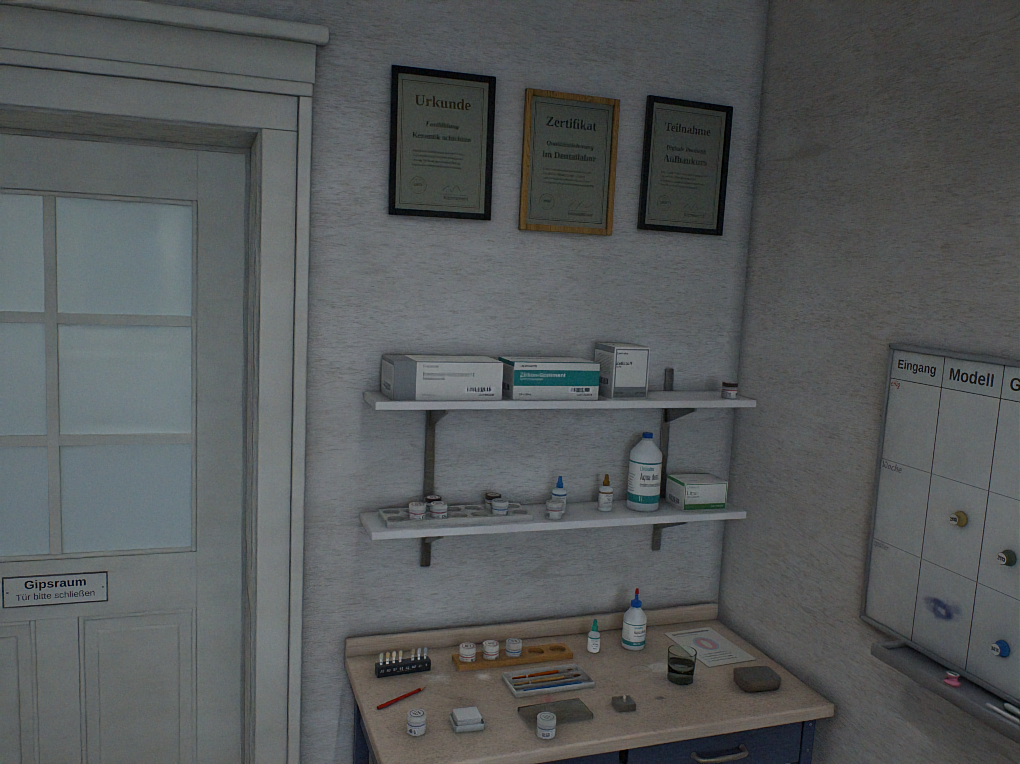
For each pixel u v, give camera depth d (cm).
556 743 178.7
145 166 217.5
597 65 216.2
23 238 212.2
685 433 239.9
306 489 206.7
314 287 200.7
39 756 229.1
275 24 184.8
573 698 197.9
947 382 172.0
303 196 194.4
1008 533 158.6
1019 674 156.1
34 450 219.7
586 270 223.0
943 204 174.8
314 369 203.4
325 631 213.3
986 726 164.3
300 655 209.3
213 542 236.1
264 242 194.0
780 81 224.8
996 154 162.9
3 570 219.5
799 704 200.3
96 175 214.0
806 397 214.8
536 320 220.4
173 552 233.6
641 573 241.5
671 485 232.8
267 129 190.9
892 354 185.8
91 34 176.4
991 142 163.9
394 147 200.7
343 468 209.0
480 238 212.4
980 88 166.3
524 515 211.0
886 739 188.7
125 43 178.7
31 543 222.5
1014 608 157.2
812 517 212.5
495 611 228.1
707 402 221.0
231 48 185.6
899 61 185.9
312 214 198.3
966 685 165.0
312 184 197.3
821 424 209.5
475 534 223.0
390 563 216.4
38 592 222.7
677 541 244.0
